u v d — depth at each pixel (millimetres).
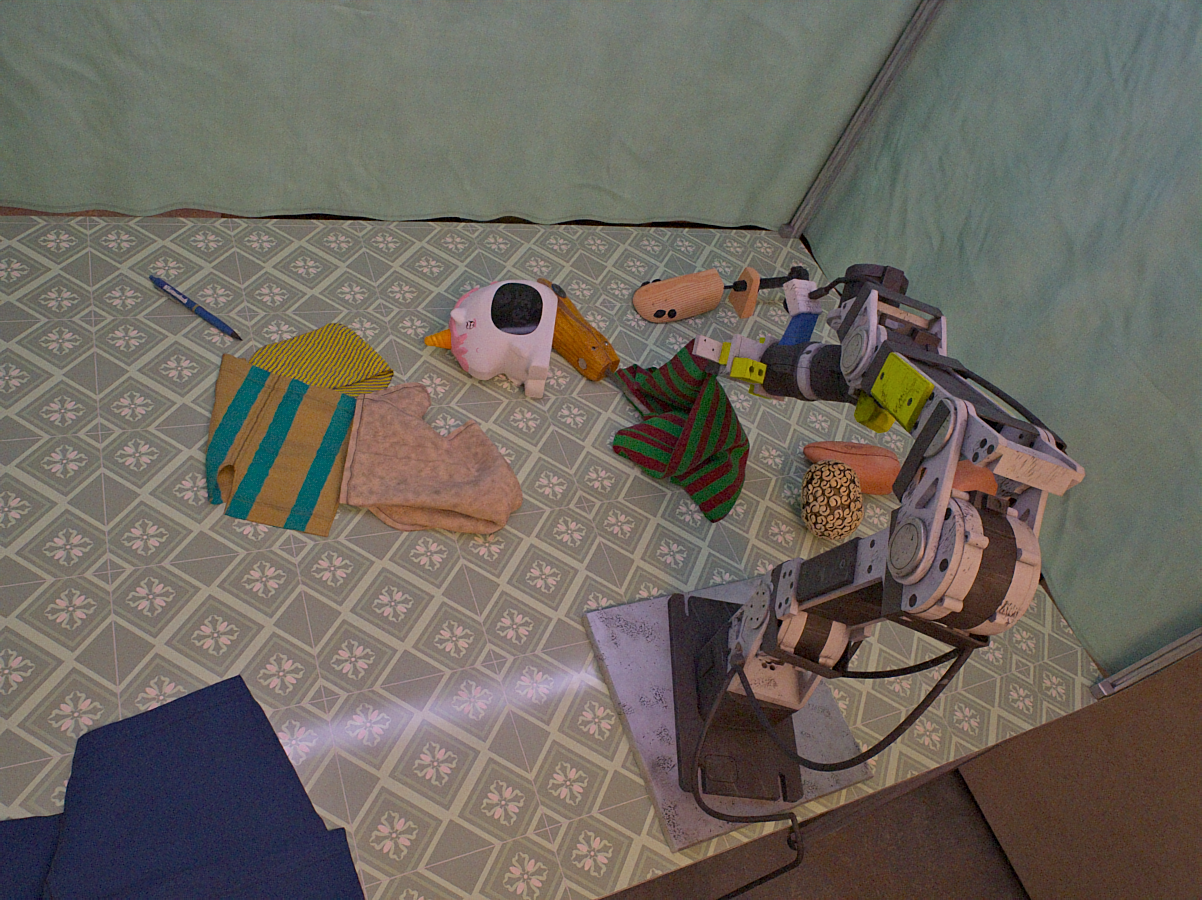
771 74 1225
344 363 988
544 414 1050
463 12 981
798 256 1465
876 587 622
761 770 819
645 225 1555
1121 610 1050
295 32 935
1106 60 1004
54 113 908
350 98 1023
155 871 624
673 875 1541
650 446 1035
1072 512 1114
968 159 1191
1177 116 940
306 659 771
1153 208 967
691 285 1227
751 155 1338
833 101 1302
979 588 524
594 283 1240
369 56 988
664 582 951
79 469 812
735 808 797
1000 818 1703
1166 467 1000
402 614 828
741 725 828
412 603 839
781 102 1269
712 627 904
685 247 1372
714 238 1415
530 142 1180
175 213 2164
